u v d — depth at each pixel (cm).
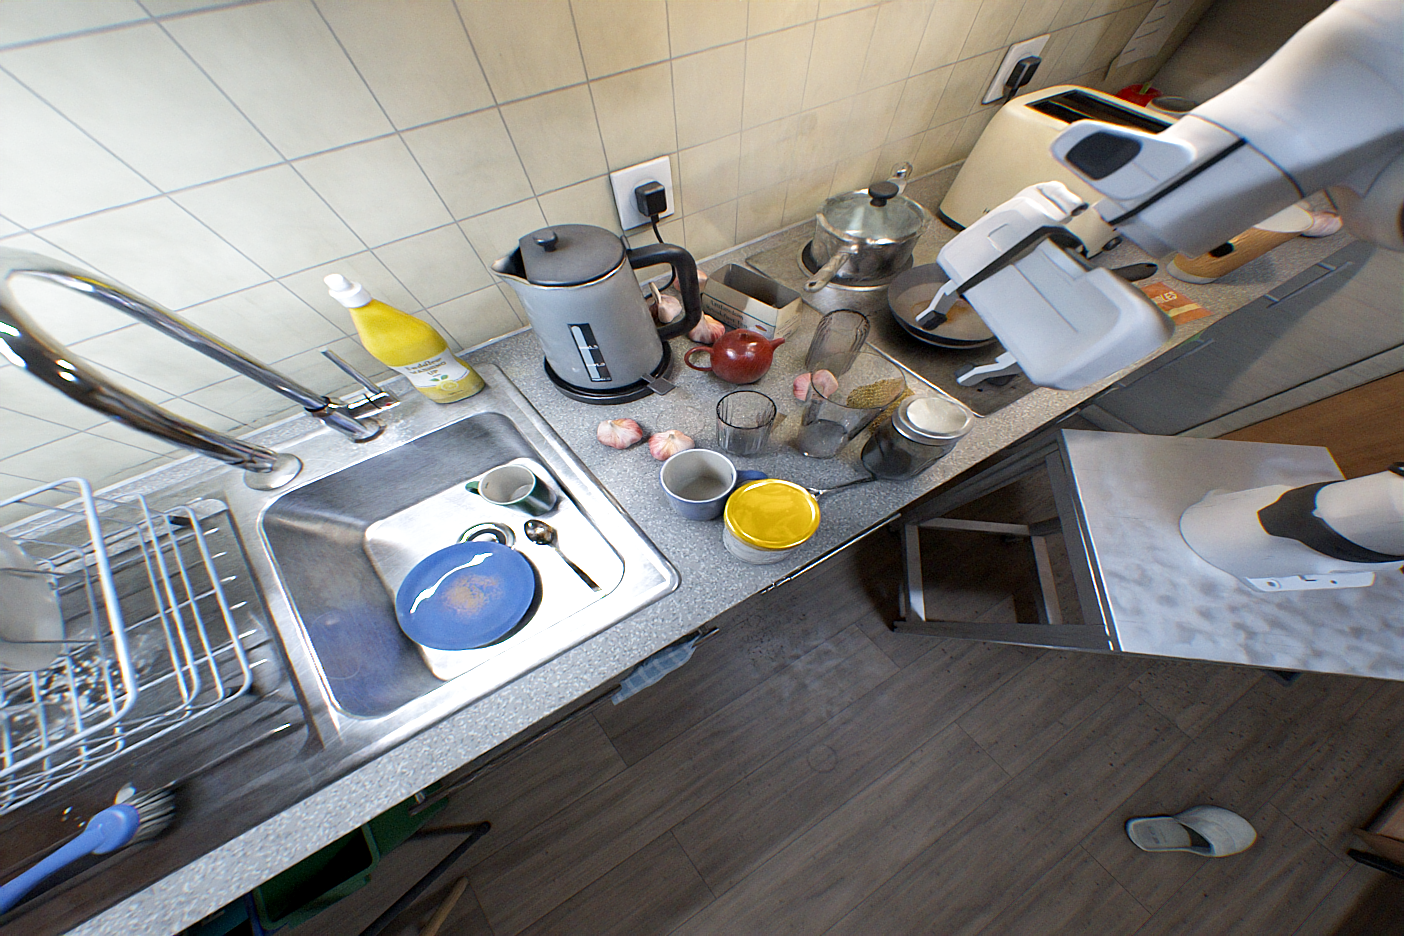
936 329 63.9
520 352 66.2
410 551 66.6
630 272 46.4
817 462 55.9
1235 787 108.6
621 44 43.6
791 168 67.8
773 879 102.5
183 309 44.1
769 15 48.0
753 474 46.0
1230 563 58.6
